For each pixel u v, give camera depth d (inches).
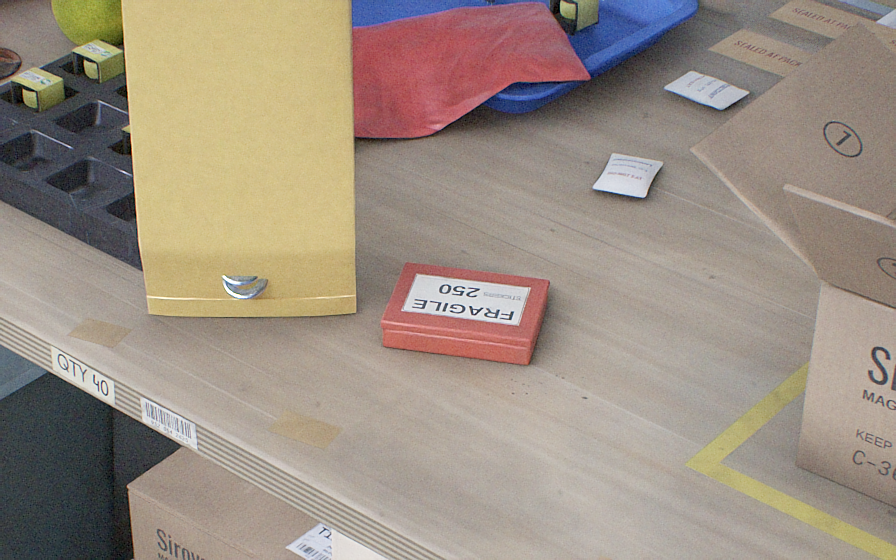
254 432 50.67
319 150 50.85
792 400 51.82
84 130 62.78
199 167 51.13
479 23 64.91
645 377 52.62
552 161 61.62
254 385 52.28
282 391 52.07
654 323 54.62
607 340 53.96
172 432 52.07
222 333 54.17
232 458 50.86
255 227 52.20
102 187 60.03
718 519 48.01
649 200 59.79
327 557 74.63
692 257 57.28
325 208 51.88
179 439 52.00
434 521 47.92
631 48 65.09
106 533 85.83
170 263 53.03
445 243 57.83
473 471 49.45
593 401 51.77
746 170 47.54
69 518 83.38
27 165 61.08
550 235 58.20
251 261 52.94
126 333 54.13
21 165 61.08
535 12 65.62
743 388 52.24
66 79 63.84
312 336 54.07
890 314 45.81
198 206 51.83
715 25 69.11
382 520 48.01
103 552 86.23
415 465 49.63
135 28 48.99
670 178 60.82
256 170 51.16
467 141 62.59
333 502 48.91
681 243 57.88
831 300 46.63
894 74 51.92
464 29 64.60
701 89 64.35
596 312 55.03
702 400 51.82
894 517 48.09
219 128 50.42
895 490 48.09
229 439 50.59
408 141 62.58
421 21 65.49
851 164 49.25
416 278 54.69
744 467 49.61
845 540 47.39
